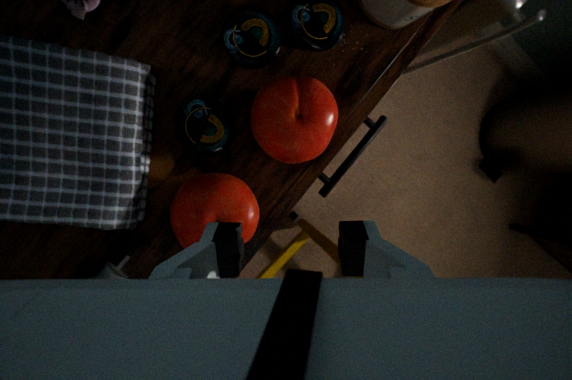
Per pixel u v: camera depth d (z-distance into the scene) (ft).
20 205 0.868
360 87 1.237
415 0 0.979
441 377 0.229
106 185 0.917
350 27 1.200
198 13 1.104
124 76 0.895
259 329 0.272
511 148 4.075
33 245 1.112
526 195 4.802
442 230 4.630
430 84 4.297
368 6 1.144
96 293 0.316
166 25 1.091
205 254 0.425
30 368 0.253
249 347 0.257
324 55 1.197
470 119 4.471
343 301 0.293
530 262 4.979
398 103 4.255
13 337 0.279
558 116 3.562
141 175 0.984
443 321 0.269
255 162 1.206
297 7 1.126
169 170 1.154
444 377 0.229
